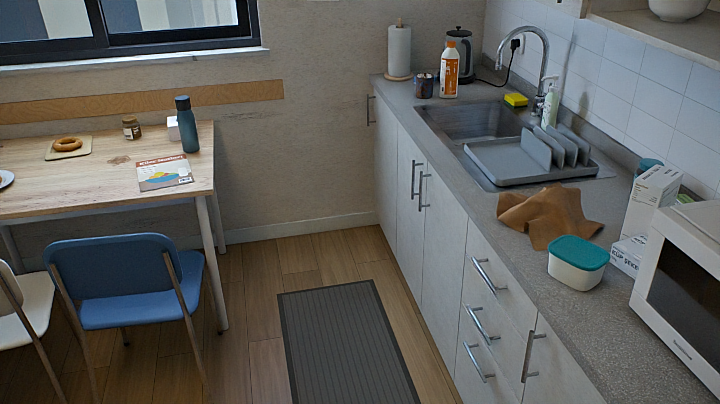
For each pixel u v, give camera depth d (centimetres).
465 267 184.3
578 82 209.1
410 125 221.8
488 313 169.8
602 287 134.9
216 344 246.6
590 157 194.3
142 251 175.3
